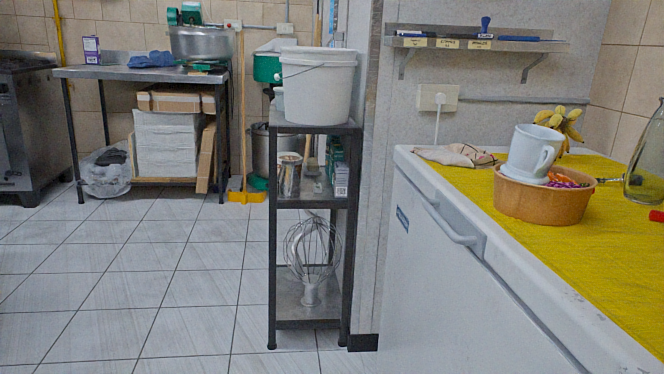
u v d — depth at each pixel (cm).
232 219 308.7
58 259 247.2
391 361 148.2
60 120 346.1
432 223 110.5
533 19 151.6
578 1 151.4
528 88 159.0
